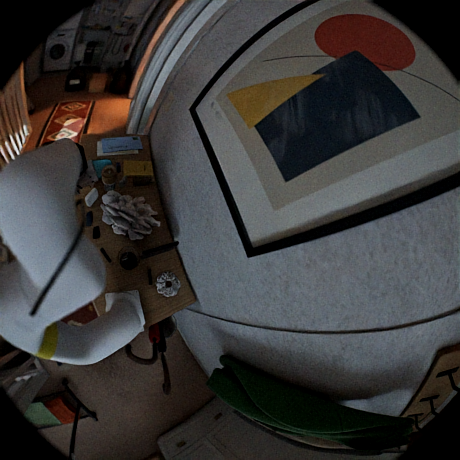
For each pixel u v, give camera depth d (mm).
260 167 251
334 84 109
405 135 72
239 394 318
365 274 170
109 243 413
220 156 310
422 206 87
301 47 98
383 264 147
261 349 393
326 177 178
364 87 81
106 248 401
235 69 201
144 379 738
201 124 321
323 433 100
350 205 164
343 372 201
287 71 143
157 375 828
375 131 103
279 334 326
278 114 192
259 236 293
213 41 198
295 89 153
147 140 621
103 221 412
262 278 326
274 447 309
